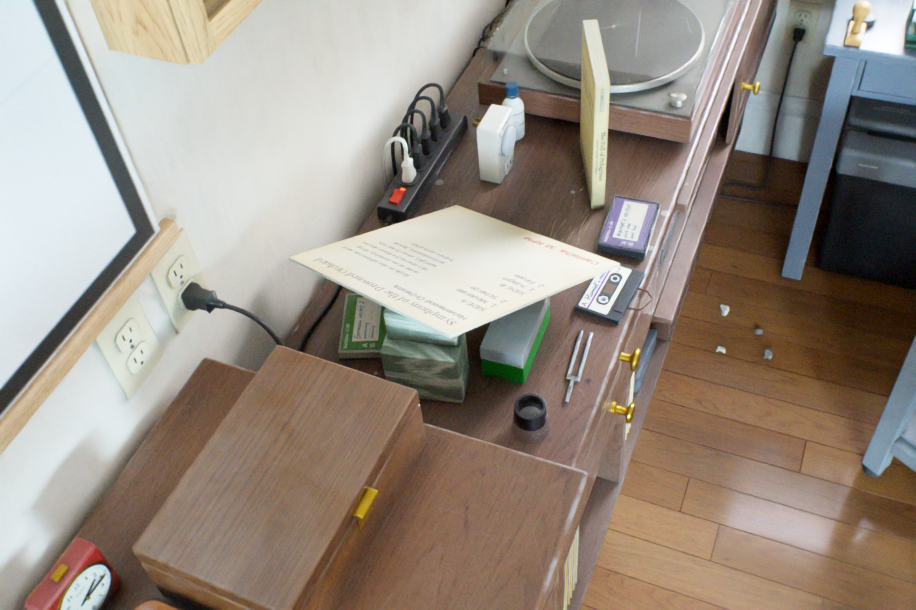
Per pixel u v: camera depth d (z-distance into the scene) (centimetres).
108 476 109.1
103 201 95.1
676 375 214.8
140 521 102.2
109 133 93.5
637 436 194.2
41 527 100.4
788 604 178.2
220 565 87.6
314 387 100.3
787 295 227.7
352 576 95.7
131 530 101.6
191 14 86.8
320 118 135.3
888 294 225.5
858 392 208.1
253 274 128.3
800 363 214.4
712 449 201.4
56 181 88.5
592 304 134.7
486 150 149.9
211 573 87.1
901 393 174.7
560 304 136.4
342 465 93.7
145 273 102.7
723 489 195.0
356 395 99.2
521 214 149.2
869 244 220.2
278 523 90.0
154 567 90.7
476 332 134.1
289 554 87.8
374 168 155.9
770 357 215.3
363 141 149.8
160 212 106.6
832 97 192.5
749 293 229.0
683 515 191.9
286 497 91.8
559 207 149.6
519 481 101.9
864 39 182.6
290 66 124.6
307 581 86.0
